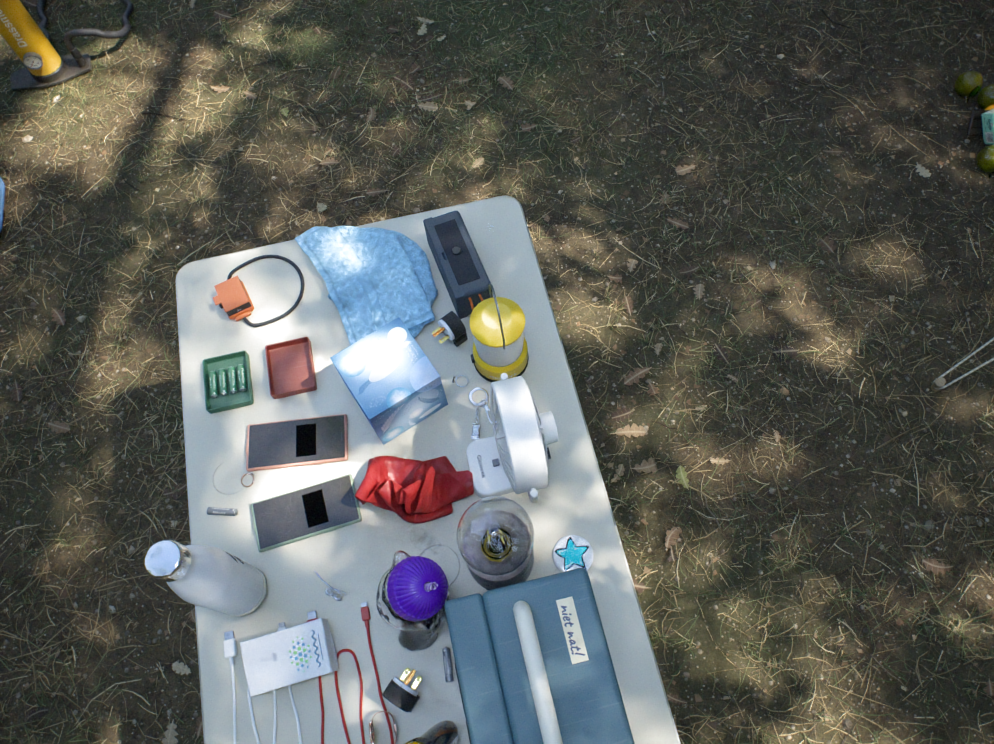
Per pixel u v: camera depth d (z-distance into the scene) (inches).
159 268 83.09
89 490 72.51
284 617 40.79
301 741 38.12
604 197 85.50
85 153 90.21
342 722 38.45
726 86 91.94
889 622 65.77
